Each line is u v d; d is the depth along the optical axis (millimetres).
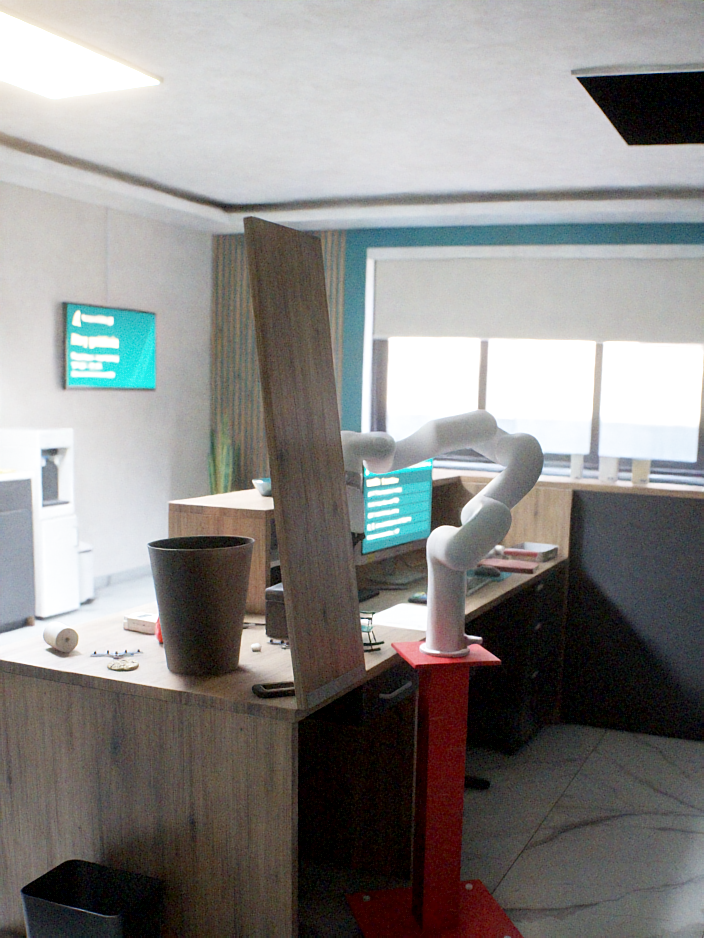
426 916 2615
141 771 2271
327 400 2239
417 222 7070
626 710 4324
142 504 7378
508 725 3987
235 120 4983
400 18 3521
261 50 3902
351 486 2388
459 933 2615
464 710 2541
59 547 5991
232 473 8094
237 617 2341
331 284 7548
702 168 5645
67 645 2464
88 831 2359
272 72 4189
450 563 2397
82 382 6538
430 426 2455
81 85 4284
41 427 6311
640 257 6753
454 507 4431
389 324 7488
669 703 4253
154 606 3027
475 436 2463
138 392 7201
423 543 3792
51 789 2382
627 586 4243
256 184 6598
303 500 2119
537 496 4291
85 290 6554
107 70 4076
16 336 6018
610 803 3548
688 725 4237
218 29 3659
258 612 2972
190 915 2287
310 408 2164
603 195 6474
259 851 2187
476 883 2898
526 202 6521
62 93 4402
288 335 2086
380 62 4030
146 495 7413
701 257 6595
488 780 3661
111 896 2318
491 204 6605
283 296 2072
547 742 4173
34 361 6188
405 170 6071
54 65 3992
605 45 3713
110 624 2776
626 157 5494
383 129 5111
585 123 4841
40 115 4862
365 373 7584
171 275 7413
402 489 3583
